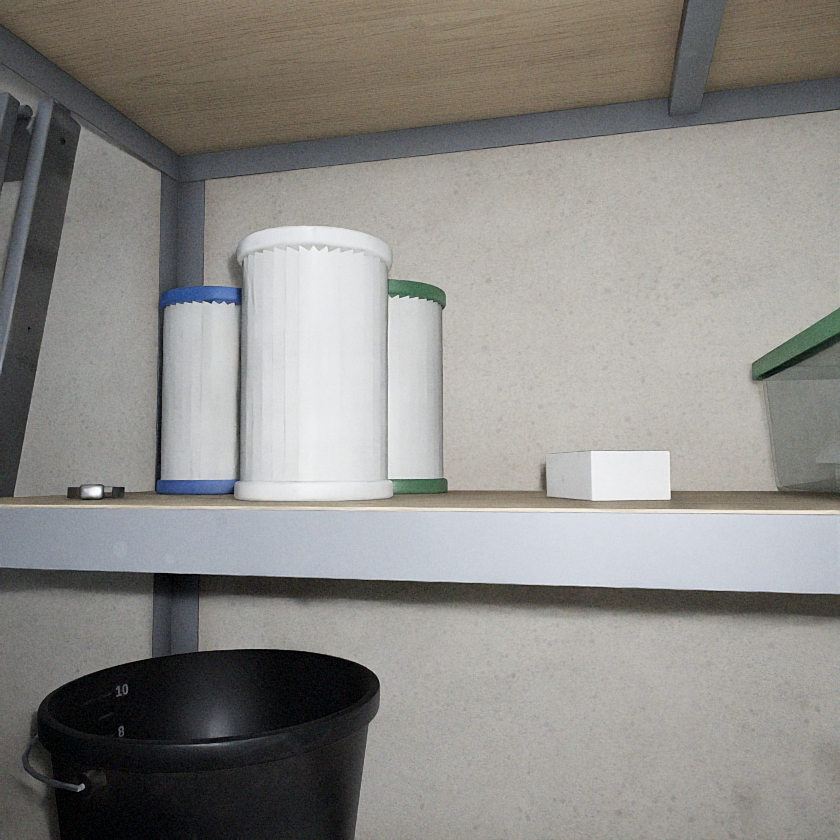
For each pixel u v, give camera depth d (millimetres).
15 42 678
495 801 812
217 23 661
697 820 762
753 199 786
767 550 385
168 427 731
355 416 561
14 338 818
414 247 874
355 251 565
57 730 557
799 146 778
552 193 839
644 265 809
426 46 698
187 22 659
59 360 984
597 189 827
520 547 416
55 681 955
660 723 776
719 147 798
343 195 900
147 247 962
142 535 474
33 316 846
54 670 956
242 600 899
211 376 725
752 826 749
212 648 905
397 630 850
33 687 962
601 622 797
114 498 612
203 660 792
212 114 828
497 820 810
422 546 429
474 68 736
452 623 835
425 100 799
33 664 965
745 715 757
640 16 654
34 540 493
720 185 795
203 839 537
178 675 779
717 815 757
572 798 793
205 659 793
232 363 726
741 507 413
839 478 605
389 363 702
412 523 431
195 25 664
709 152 800
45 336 992
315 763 576
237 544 457
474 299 853
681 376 793
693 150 804
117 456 954
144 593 932
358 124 854
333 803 597
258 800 549
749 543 387
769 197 782
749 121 792
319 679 775
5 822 960
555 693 804
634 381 804
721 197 794
